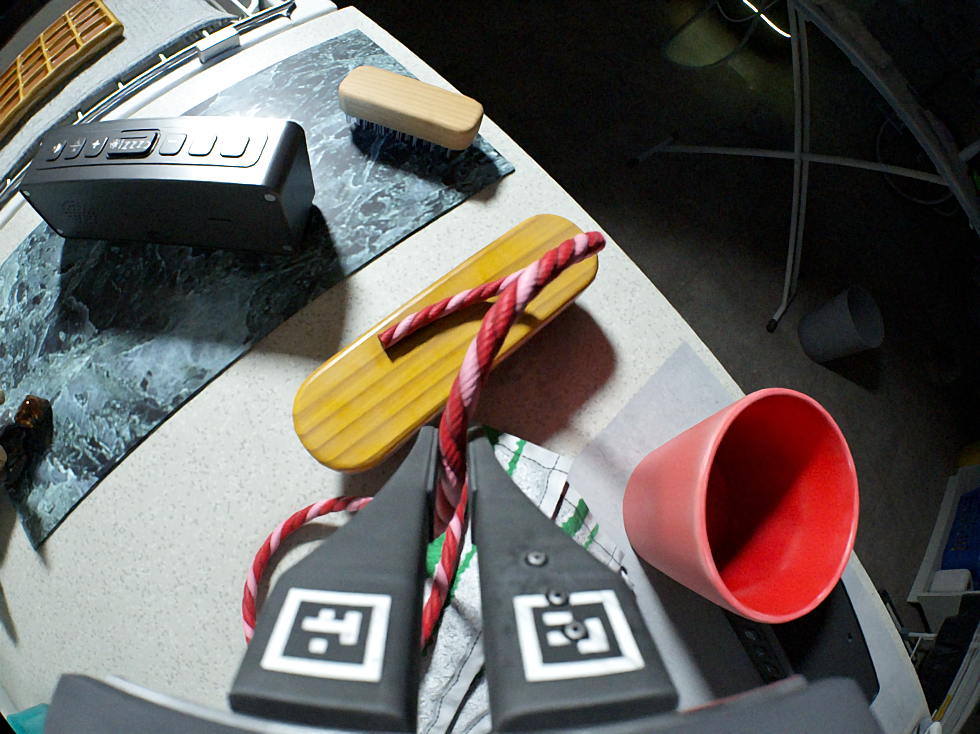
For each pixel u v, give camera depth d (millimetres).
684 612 244
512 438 231
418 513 79
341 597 54
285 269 244
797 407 192
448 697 176
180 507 198
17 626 136
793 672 204
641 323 291
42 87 201
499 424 251
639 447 266
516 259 228
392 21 1514
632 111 1645
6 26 270
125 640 167
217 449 212
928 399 1709
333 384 191
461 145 269
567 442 257
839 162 1062
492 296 211
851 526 178
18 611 141
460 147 270
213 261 235
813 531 198
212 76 270
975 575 1117
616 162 1533
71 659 148
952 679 677
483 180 291
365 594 56
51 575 161
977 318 2197
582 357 274
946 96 2296
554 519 215
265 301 237
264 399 225
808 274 1645
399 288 259
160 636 175
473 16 1620
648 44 1848
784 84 2127
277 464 218
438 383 202
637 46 1817
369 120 264
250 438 218
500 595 59
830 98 2295
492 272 223
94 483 185
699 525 159
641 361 283
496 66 1547
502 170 297
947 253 2254
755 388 1409
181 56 262
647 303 296
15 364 183
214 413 216
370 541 68
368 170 274
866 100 2564
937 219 2355
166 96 257
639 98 1684
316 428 184
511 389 258
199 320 225
